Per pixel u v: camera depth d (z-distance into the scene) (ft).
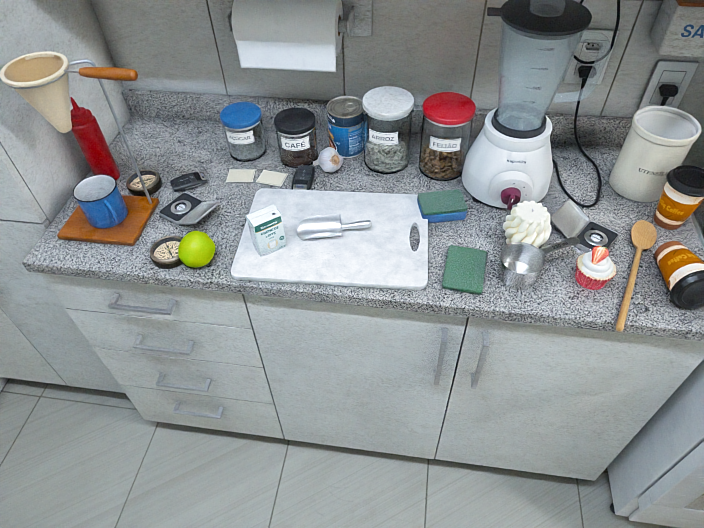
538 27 2.841
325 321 3.602
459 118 3.542
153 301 3.735
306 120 3.895
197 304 3.680
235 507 5.198
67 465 5.522
